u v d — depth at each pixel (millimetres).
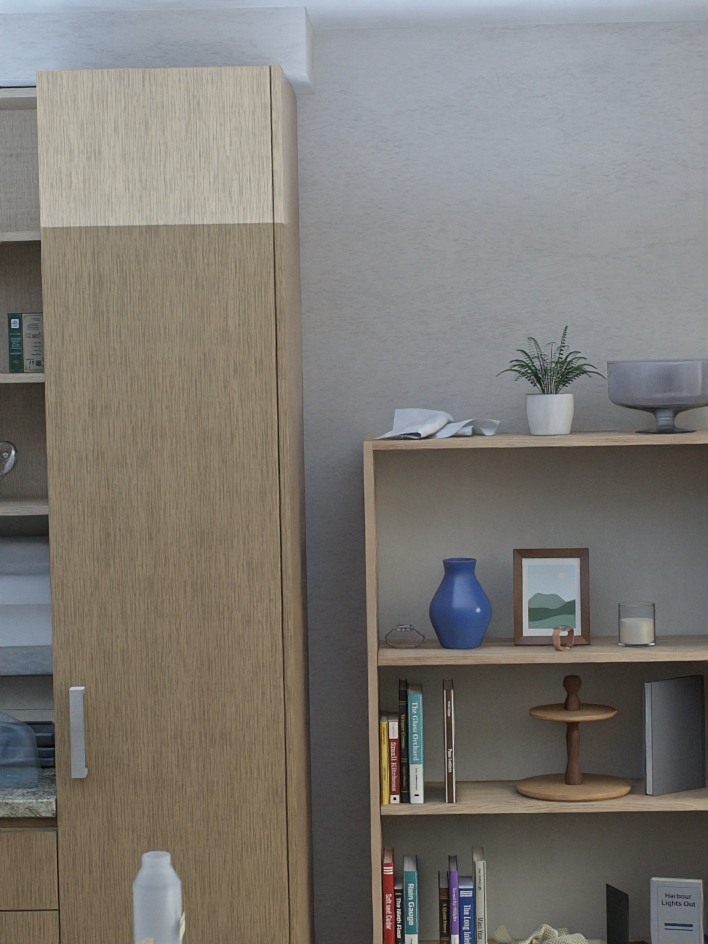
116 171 4665
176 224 4669
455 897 5093
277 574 4708
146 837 4747
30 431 5333
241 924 4754
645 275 5294
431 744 5335
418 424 5075
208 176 4661
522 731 5328
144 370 4689
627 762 5326
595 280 5297
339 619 5359
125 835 4748
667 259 5290
